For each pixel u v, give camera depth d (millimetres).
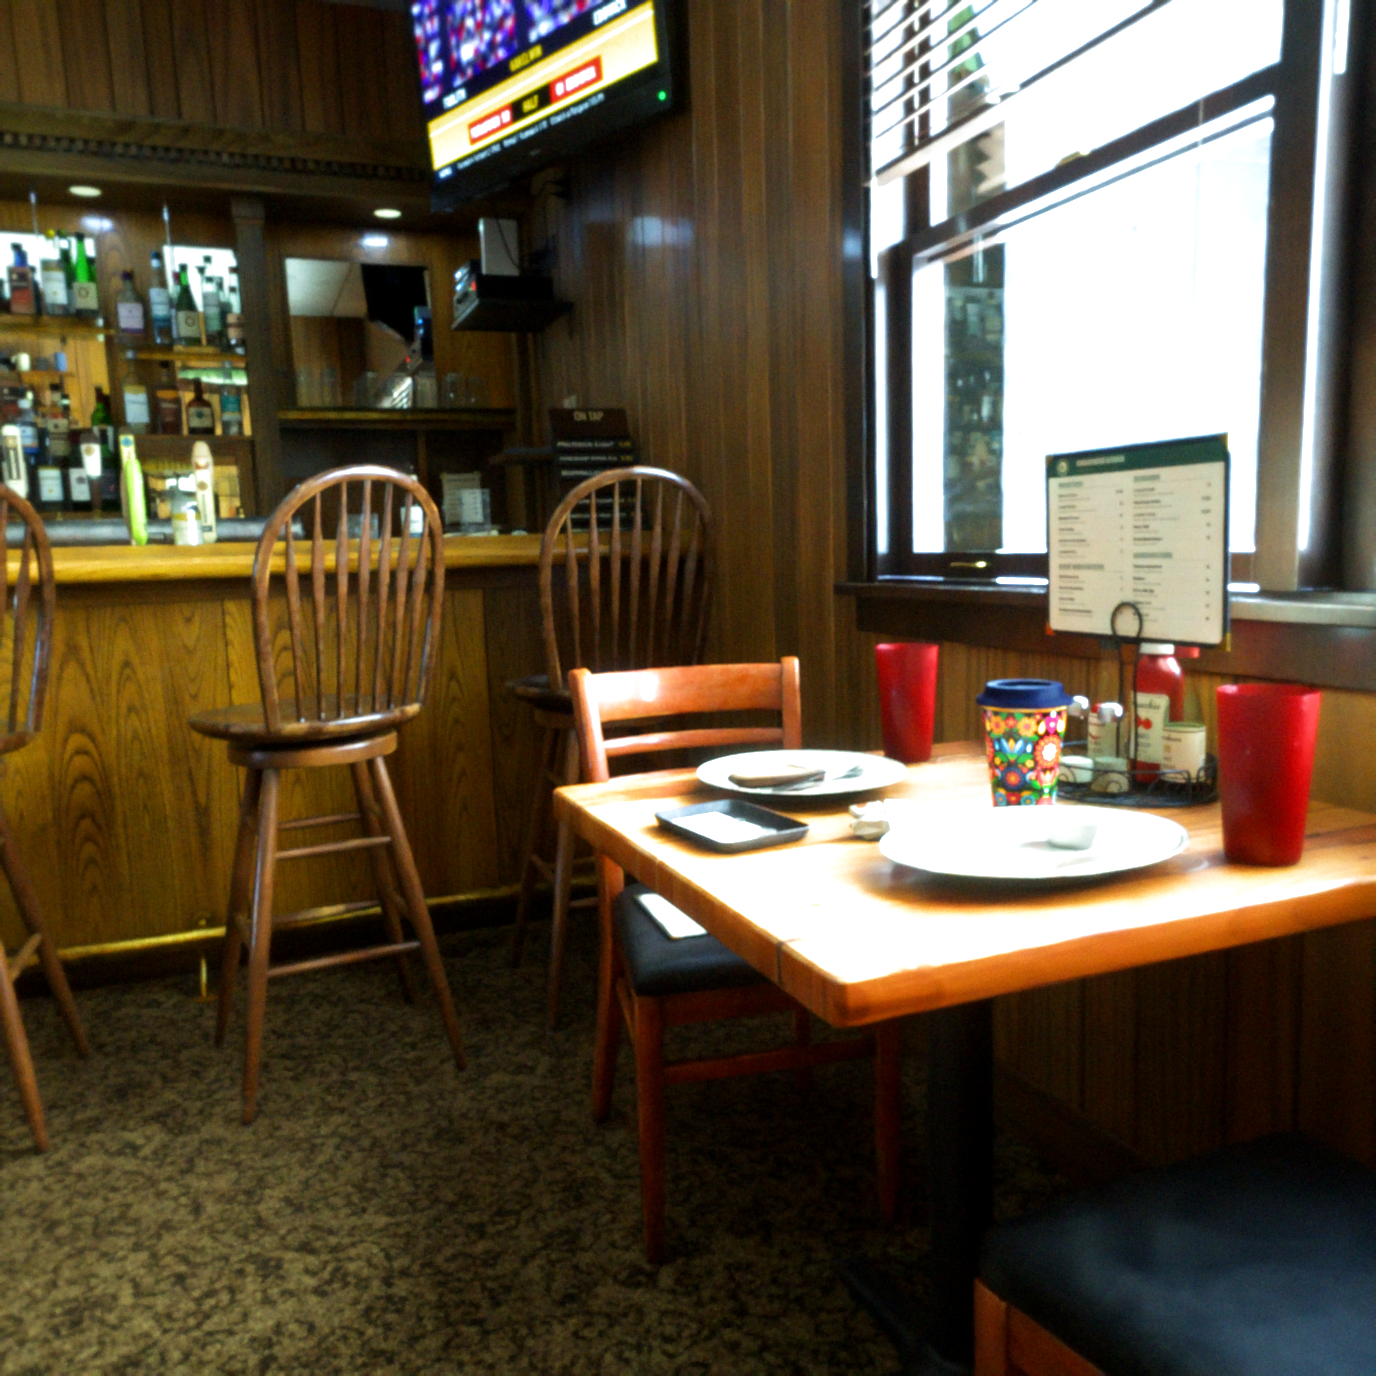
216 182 4172
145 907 2959
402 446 5147
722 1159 2020
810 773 1479
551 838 3329
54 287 4172
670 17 2986
